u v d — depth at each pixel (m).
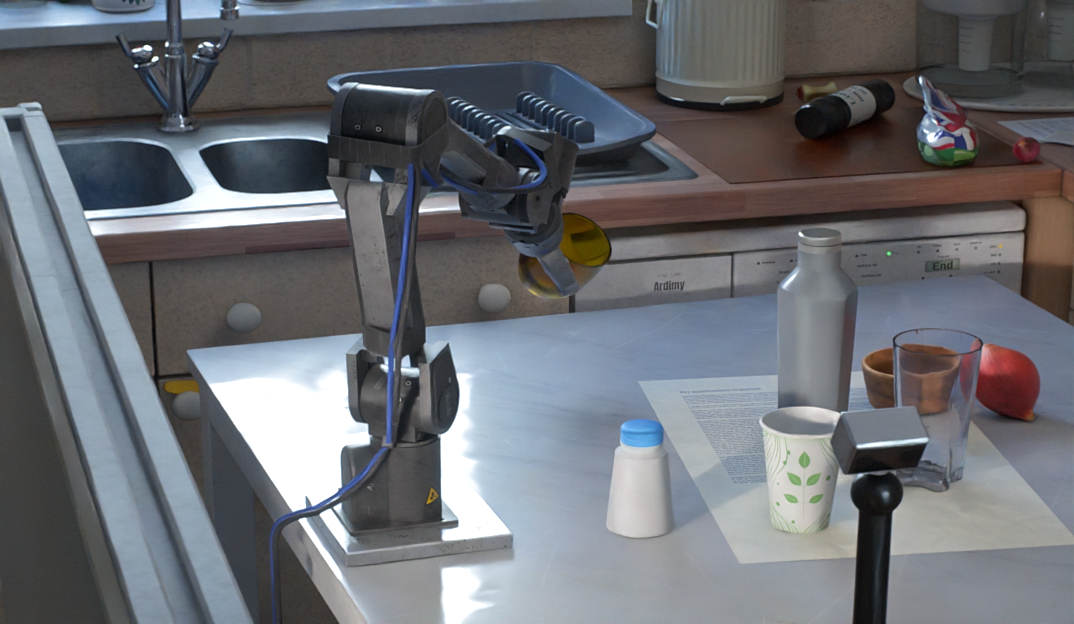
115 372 0.845
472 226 3.073
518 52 3.636
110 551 0.702
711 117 3.519
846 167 3.252
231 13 3.229
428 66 3.608
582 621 2.184
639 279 3.184
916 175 3.223
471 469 2.525
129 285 3.007
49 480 0.828
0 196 1.056
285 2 3.571
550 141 2.513
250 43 3.530
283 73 3.557
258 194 3.120
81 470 0.758
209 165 3.367
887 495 1.356
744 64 3.533
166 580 0.697
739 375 2.796
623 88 3.690
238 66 3.536
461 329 2.948
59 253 0.998
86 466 0.762
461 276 3.114
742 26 3.512
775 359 2.848
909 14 3.774
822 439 2.325
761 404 2.706
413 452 2.323
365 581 2.264
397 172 2.212
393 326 2.252
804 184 3.178
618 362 2.837
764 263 3.221
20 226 1.011
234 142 3.389
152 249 2.979
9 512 1.129
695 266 3.198
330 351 2.872
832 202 3.188
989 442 2.597
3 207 1.039
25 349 0.888
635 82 3.700
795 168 3.246
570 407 2.697
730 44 3.520
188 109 3.427
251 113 3.539
